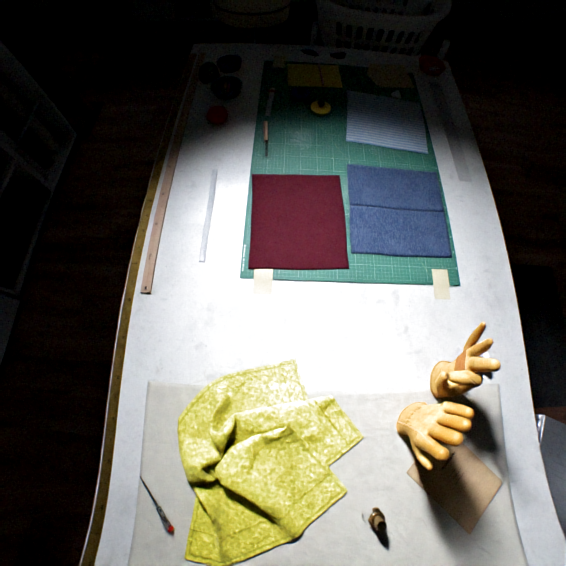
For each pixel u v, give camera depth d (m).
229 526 0.612
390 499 0.646
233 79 1.074
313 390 0.733
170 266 0.828
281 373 0.741
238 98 1.057
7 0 1.459
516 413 0.720
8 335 1.523
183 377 0.731
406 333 0.789
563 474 0.827
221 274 0.826
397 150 0.995
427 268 0.851
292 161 0.958
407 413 0.686
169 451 0.667
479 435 0.699
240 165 0.950
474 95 2.472
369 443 0.692
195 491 0.625
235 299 0.804
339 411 0.713
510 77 2.609
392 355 0.769
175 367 0.739
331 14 1.152
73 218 1.894
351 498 0.646
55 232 1.854
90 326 1.657
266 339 0.773
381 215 0.901
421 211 0.913
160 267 0.826
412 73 1.153
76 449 1.425
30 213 1.718
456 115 1.082
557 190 2.144
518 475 0.667
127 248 1.833
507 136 2.314
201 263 0.835
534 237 1.980
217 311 0.792
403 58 1.192
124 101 2.280
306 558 0.597
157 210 0.880
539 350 1.696
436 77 1.159
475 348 0.592
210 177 0.931
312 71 1.122
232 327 0.779
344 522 0.626
